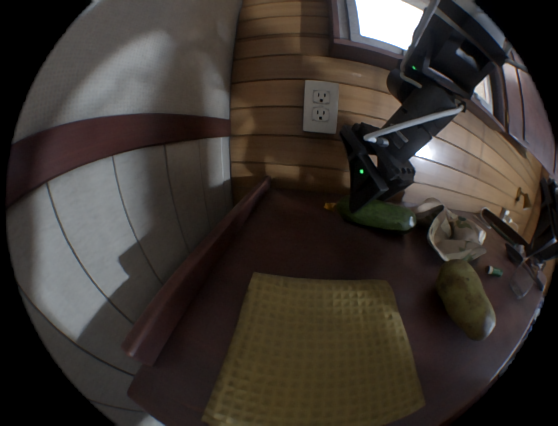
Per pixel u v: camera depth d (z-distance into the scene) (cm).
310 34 22.6
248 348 7.4
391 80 14.5
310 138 34.0
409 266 14.8
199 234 28.9
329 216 26.8
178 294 9.1
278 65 27.4
